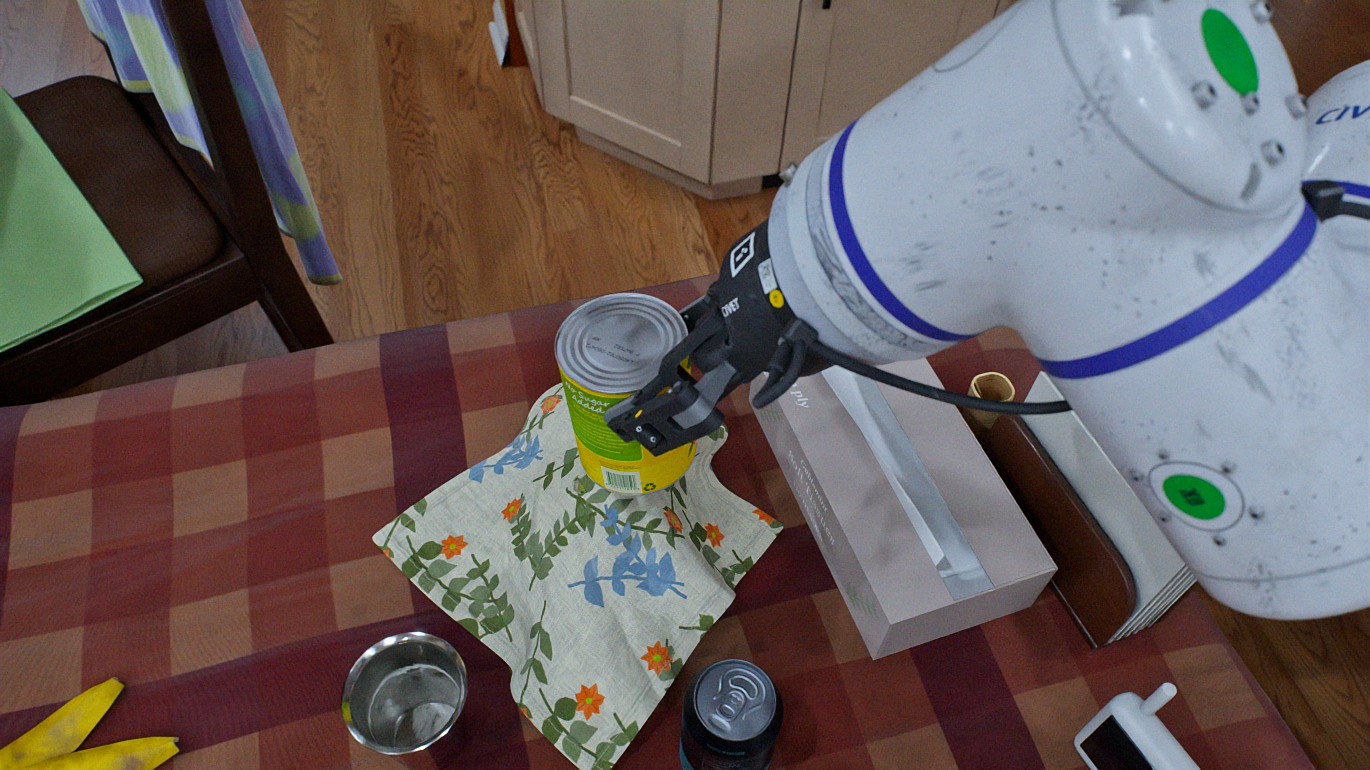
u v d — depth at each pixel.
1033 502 0.702
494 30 2.348
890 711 0.659
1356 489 0.321
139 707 0.651
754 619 0.696
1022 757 0.643
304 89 2.231
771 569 0.719
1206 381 0.319
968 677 0.674
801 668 0.676
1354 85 0.426
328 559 0.716
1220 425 0.324
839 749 0.644
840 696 0.665
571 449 0.700
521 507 0.707
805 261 0.390
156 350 1.780
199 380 0.794
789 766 0.637
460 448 0.774
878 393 0.766
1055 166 0.303
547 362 0.815
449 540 0.726
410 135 2.145
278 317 1.491
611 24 1.769
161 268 1.059
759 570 0.719
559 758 0.637
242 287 1.134
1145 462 0.350
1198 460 0.334
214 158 1.018
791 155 1.900
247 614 0.690
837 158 0.379
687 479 0.723
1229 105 0.293
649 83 1.817
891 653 0.681
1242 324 0.311
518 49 2.261
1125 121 0.284
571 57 1.884
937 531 0.695
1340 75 0.447
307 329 1.226
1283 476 0.324
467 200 2.029
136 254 1.058
